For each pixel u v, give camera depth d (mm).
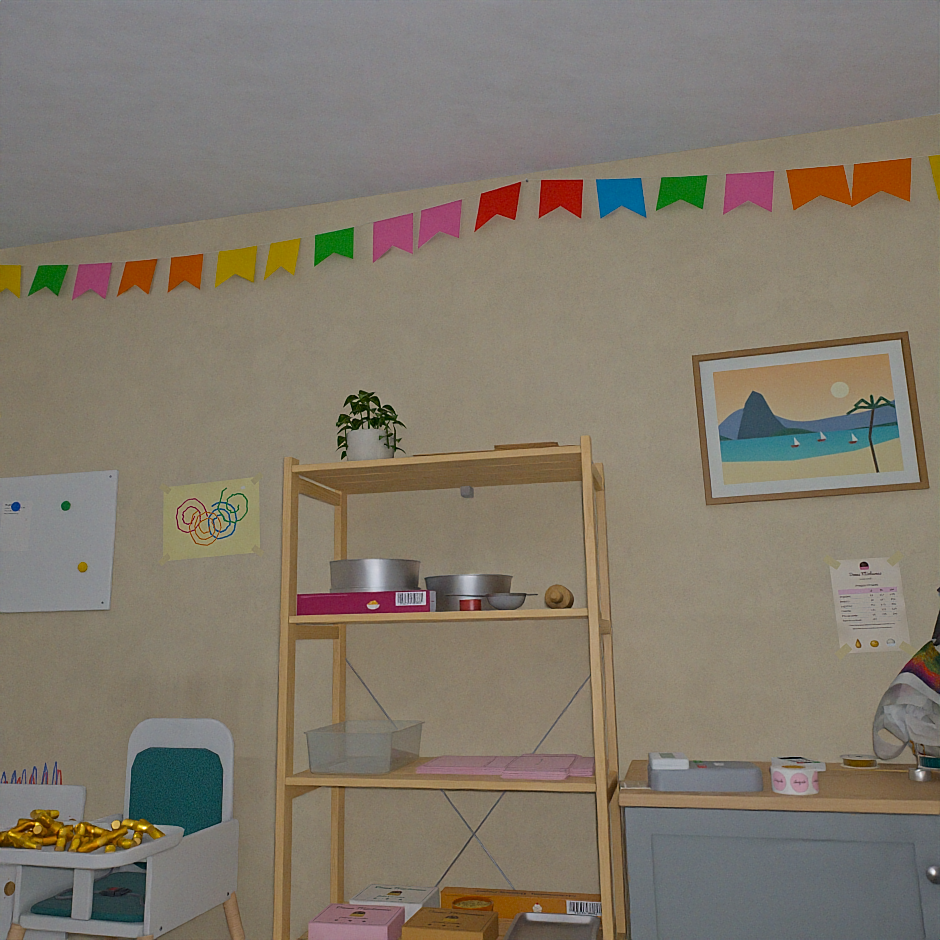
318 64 1897
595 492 2153
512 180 2366
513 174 2364
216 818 2065
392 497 2280
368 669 2209
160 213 2542
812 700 1949
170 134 2148
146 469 2474
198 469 2434
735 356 2102
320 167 2311
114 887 1928
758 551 2036
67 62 1875
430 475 2042
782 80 1982
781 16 1776
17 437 2602
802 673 1964
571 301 2261
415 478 2079
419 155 2262
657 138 2205
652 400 2162
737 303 2156
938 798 1476
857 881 1471
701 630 2033
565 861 2011
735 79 1976
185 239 2589
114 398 2545
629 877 1553
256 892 2172
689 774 1590
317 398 2386
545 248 2306
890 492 1990
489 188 2378
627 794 1576
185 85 1960
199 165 2290
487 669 2137
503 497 2208
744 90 2016
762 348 2088
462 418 2273
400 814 2122
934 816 1457
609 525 2130
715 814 1538
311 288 2454
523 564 2163
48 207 2495
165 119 2086
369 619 1860
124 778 2314
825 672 1953
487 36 1819
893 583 1952
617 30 1808
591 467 1809
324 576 2284
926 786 1590
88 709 2378
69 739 2375
